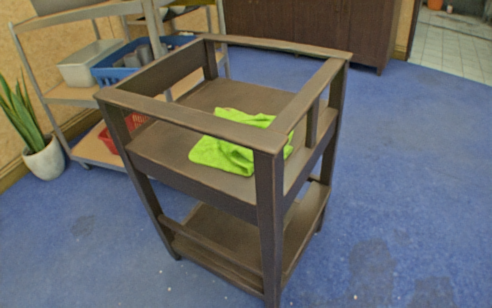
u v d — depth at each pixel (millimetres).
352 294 876
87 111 1736
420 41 2676
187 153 615
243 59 2408
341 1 1833
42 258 1034
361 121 1609
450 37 2826
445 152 1355
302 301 878
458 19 3548
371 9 1750
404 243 996
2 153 1316
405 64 2205
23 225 1174
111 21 1667
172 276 978
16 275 962
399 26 2115
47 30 1331
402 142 1442
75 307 876
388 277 903
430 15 3613
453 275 861
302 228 775
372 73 2082
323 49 654
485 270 845
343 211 1144
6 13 1094
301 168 556
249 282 813
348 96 1830
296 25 2141
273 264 596
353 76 2051
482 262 872
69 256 1045
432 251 950
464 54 2419
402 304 820
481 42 2753
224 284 947
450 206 1094
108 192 1320
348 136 1512
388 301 837
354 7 1809
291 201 574
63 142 1307
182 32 1941
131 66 1134
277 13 2171
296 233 764
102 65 1075
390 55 2081
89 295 916
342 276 931
